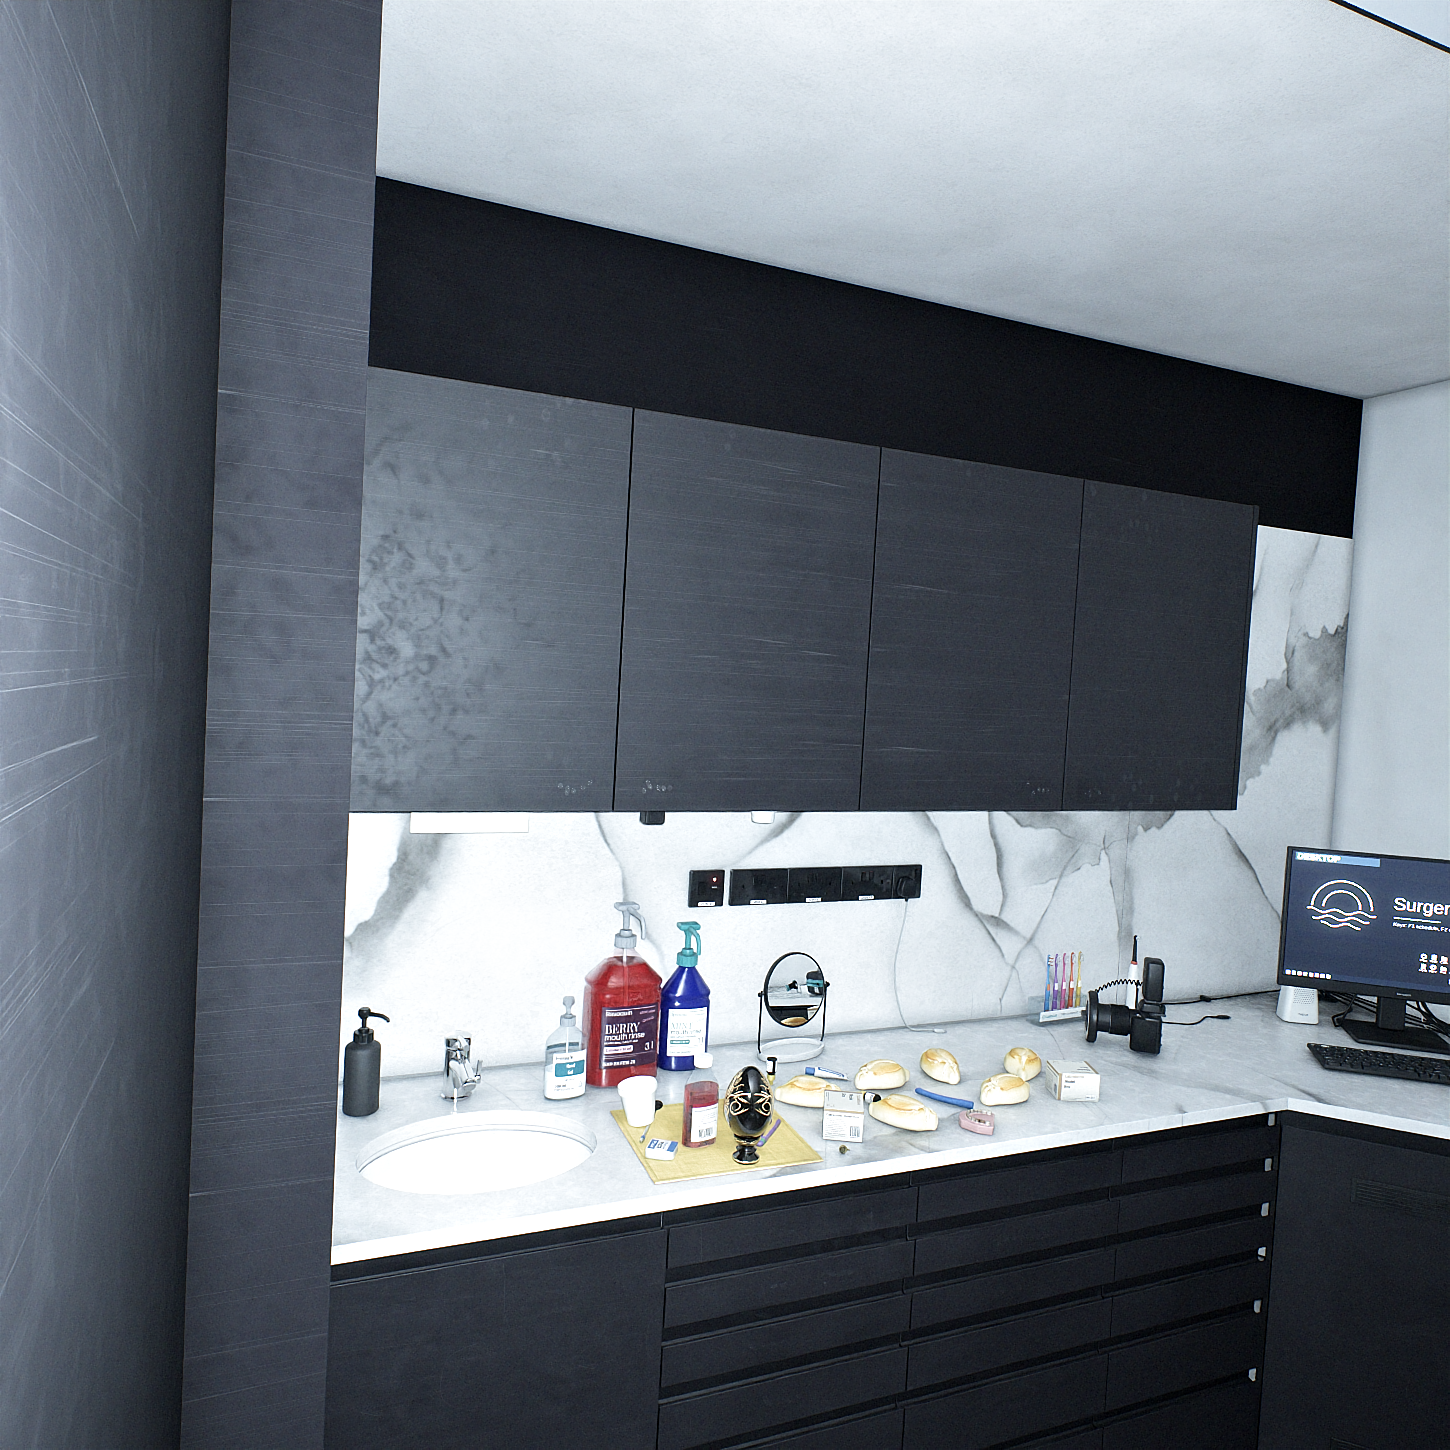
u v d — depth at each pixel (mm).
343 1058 2094
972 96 1643
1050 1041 2579
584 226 2196
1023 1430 2083
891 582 2126
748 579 2001
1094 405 2752
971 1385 2062
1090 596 2330
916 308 2523
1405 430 3027
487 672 1816
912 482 2132
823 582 2065
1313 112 1635
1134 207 1988
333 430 885
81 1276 388
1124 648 2378
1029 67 1558
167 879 622
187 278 605
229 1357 895
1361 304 2405
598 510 1877
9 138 240
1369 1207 2263
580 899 2269
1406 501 3017
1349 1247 2279
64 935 334
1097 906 2845
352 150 878
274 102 853
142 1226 566
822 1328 1883
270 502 869
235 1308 895
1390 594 3051
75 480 324
